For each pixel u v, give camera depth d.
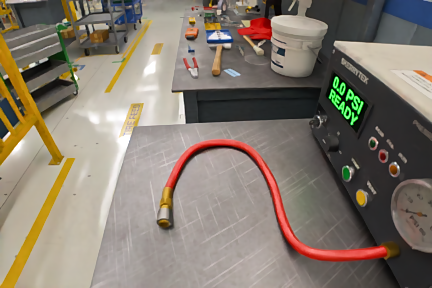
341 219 0.401
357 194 0.379
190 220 0.401
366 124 0.367
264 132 0.593
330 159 0.488
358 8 0.815
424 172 0.259
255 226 0.394
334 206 0.423
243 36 1.242
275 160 0.517
